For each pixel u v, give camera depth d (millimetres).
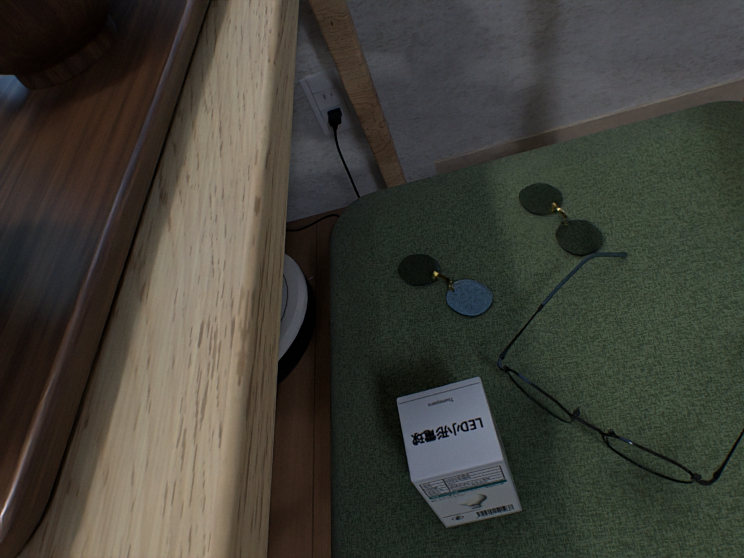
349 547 386
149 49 302
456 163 1139
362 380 454
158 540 144
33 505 149
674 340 392
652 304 412
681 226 441
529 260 466
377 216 550
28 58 283
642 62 991
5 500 143
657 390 377
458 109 1053
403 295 486
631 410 375
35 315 203
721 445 347
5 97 325
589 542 339
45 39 277
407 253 511
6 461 168
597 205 477
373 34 938
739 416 353
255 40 281
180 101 270
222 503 145
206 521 143
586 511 349
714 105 506
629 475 353
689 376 375
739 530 320
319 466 907
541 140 1102
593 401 386
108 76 299
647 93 1039
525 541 350
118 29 331
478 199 522
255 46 278
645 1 910
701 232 433
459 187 540
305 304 1006
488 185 528
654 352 392
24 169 269
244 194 214
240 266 192
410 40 948
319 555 828
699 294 405
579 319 423
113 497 156
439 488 315
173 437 161
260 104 246
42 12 267
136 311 195
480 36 946
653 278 423
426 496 322
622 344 402
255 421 167
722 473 338
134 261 211
